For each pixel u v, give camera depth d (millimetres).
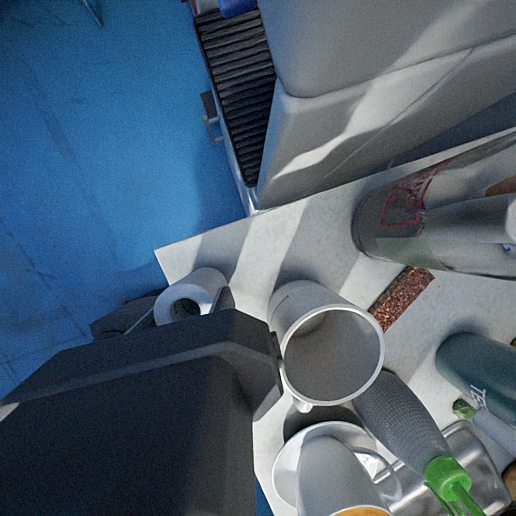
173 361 66
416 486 252
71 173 814
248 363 70
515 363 183
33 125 770
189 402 52
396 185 152
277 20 71
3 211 815
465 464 247
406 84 110
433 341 242
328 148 174
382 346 126
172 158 842
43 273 875
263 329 86
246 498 52
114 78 769
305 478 202
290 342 202
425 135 255
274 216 194
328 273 211
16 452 50
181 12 752
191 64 786
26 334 917
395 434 182
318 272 209
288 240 200
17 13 704
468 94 159
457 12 71
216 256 195
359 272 214
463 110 200
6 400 67
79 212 844
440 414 266
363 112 127
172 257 191
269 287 207
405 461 175
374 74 93
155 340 77
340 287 215
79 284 900
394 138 217
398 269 219
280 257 202
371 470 244
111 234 874
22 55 727
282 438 246
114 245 884
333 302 120
